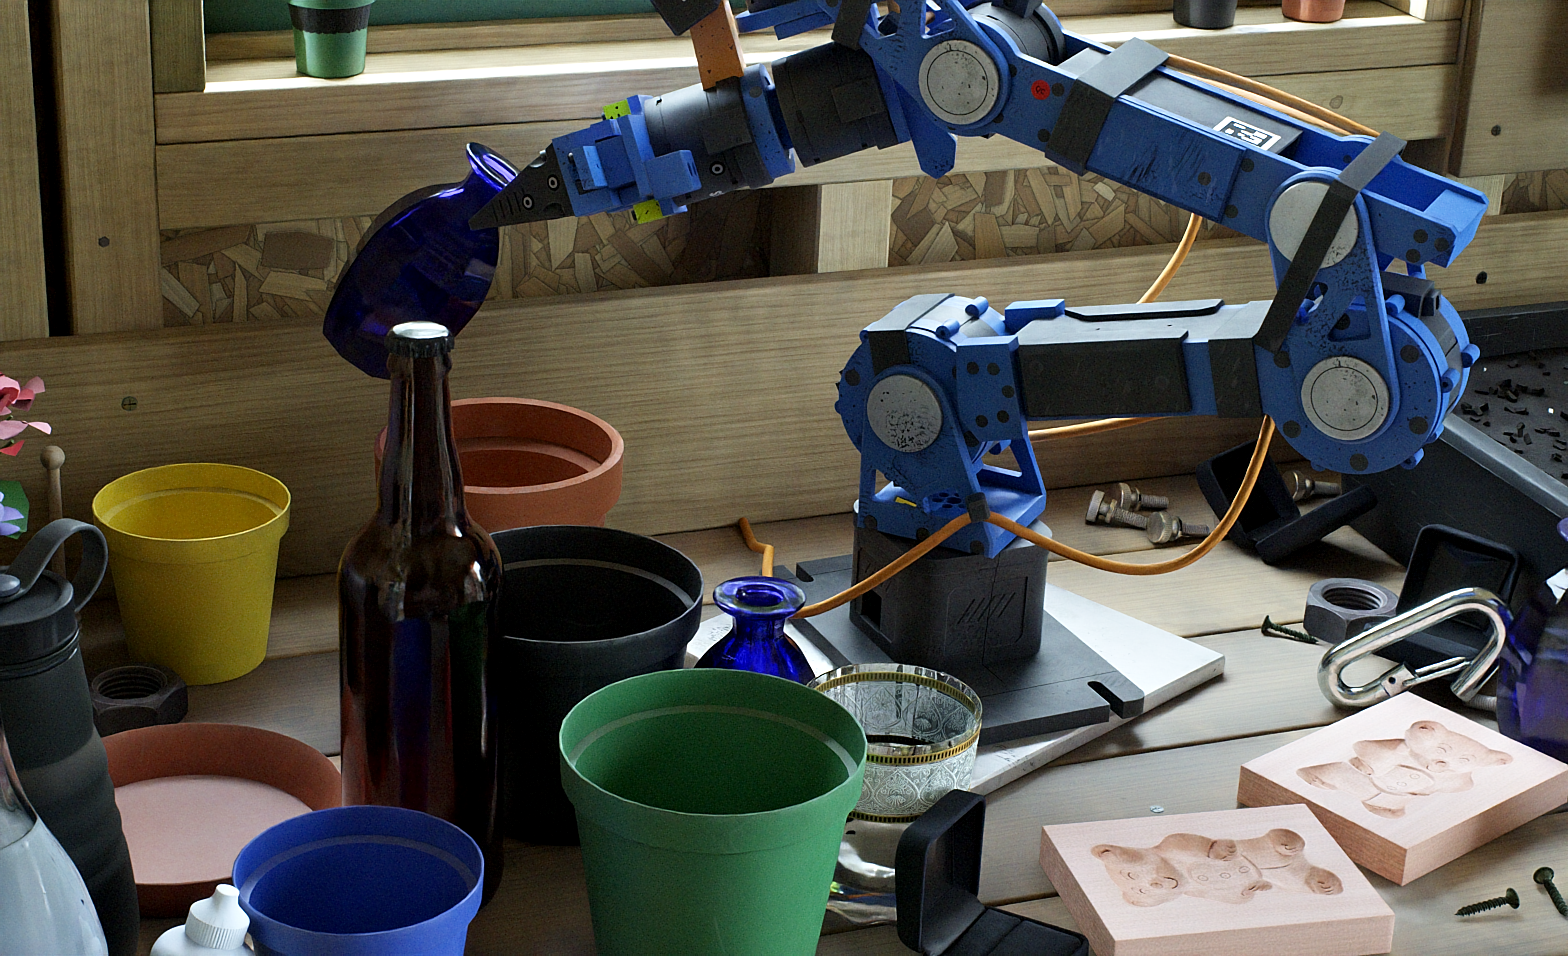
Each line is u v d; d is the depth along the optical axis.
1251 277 1.740
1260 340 1.332
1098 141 1.339
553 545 1.386
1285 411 1.348
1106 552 1.667
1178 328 1.374
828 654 1.496
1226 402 1.358
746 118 1.411
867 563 1.490
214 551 1.420
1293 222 1.304
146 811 1.340
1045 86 1.347
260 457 1.550
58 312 1.570
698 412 1.637
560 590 1.389
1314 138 1.356
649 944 1.174
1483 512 1.567
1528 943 1.289
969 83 1.353
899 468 1.446
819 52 1.418
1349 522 1.711
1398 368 1.316
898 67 1.370
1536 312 1.746
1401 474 1.642
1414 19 1.746
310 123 1.512
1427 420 1.318
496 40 1.594
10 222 1.472
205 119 1.490
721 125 1.405
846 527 1.683
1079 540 1.680
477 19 1.603
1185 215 1.819
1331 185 1.290
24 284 1.487
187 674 1.458
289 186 1.519
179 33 1.468
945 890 1.258
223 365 1.522
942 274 1.661
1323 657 1.487
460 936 1.131
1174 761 1.432
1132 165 1.335
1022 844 1.349
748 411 1.649
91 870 1.143
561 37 1.608
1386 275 1.344
